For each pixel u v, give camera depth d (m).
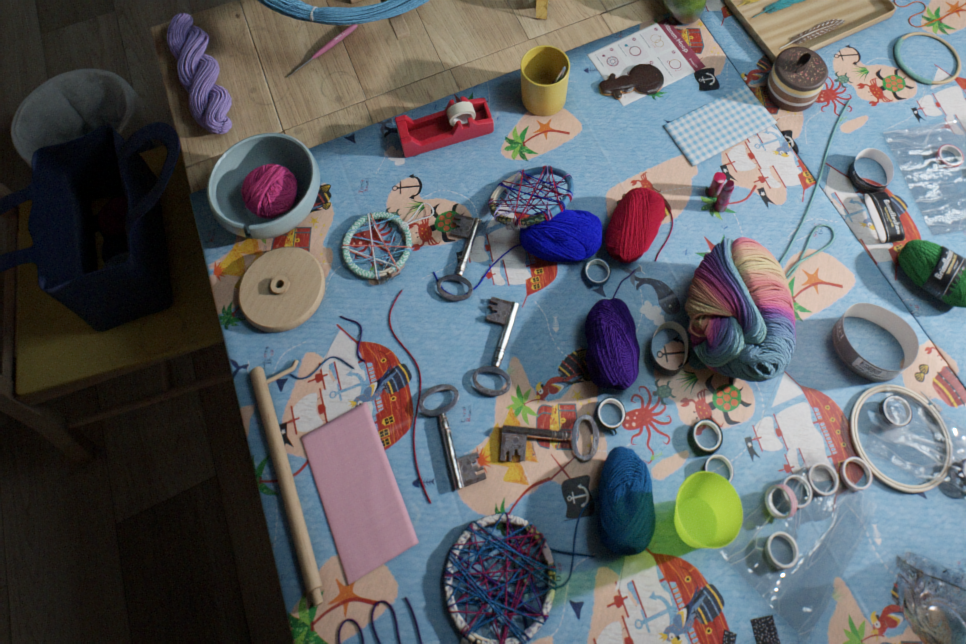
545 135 1.474
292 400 1.223
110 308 1.514
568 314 1.298
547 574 1.111
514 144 1.463
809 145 1.473
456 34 1.596
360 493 1.157
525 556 1.122
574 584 1.106
